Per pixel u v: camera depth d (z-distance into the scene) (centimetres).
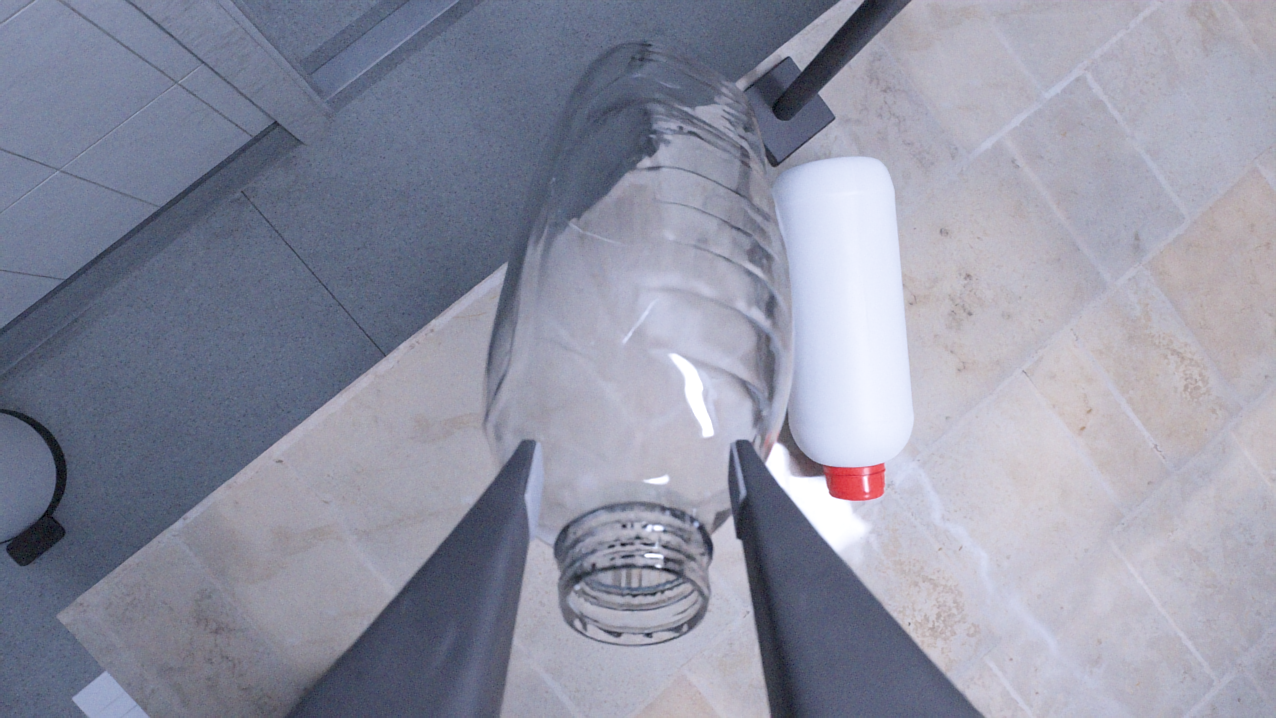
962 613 54.7
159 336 131.1
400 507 49.4
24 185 93.1
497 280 50.3
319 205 134.7
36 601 128.2
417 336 49.6
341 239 135.2
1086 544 56.0
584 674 51.0
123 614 47.1
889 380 45.1
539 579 50.6
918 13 54.4
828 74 43.1
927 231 54.5
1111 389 56.4
